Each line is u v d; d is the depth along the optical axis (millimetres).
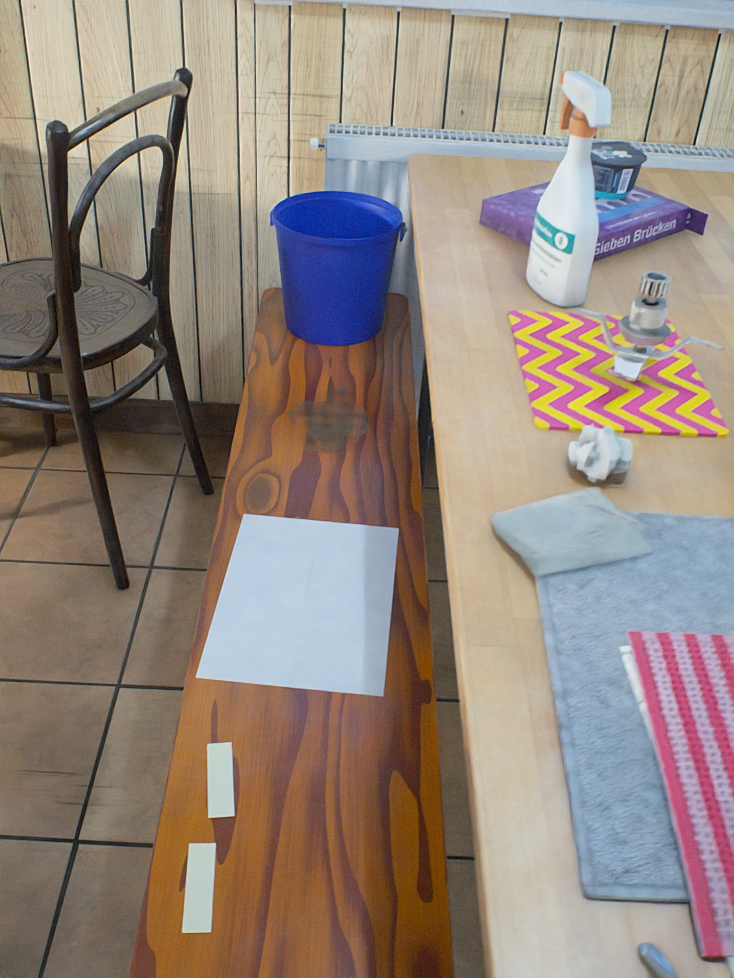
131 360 2184
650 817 644
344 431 1507
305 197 1743
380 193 1854
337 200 1760
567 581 829
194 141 1891
